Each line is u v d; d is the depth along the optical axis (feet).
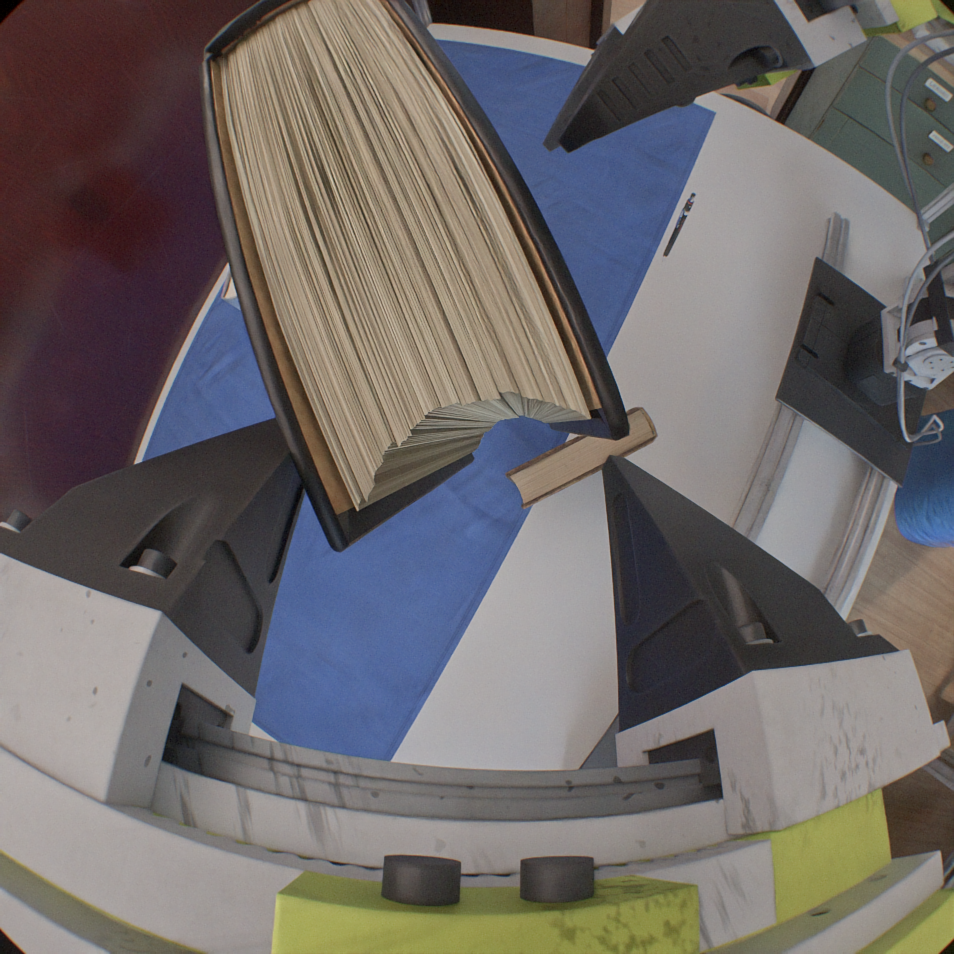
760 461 1.468
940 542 3.024
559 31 3.374
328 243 0.246
